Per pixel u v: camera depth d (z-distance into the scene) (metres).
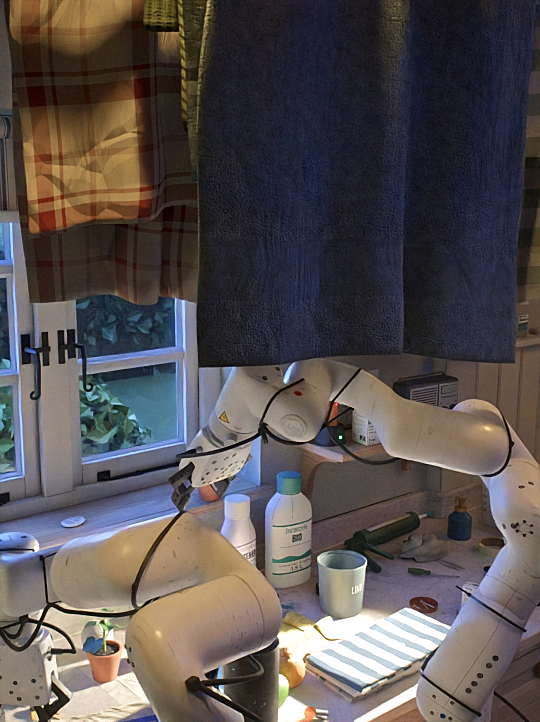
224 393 1.316
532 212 1.155
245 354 0.666
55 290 0.891
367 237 0.725
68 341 2.138
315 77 0.674
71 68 0.820
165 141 0.910
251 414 1.306
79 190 0.849
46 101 0.807
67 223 0.842
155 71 0.852
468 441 1.252
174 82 0.903
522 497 1.256
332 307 0.730
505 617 1.272
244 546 2.161
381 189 0.721
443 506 2.729
